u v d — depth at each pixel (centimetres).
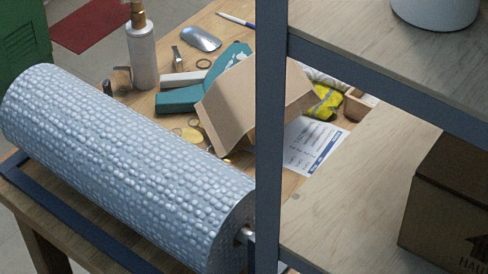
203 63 151.6
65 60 296.5
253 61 127.3
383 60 57.0
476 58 57.2
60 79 117.3
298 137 134.8
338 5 62.8
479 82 54.9
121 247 115.2
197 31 156.6
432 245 77.5
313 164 129.7
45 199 122.9
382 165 91.0
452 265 77.3
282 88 65.6
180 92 139.8
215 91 129.6
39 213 122.1
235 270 107.0
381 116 97.7
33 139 113.8
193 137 134.9
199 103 134.5
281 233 83.4
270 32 62.2
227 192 98.2
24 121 114.4
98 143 107.0
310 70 140.3
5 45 263.3
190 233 97.7
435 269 79.0
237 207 97.5
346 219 84.7
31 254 146.2
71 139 109.2
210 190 98.7
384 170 90.3
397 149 93.0
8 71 269.7
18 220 137.9
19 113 115.1
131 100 143.4
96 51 300.5
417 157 91.9
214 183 99.5
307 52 61.1
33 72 118.3
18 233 229.5
